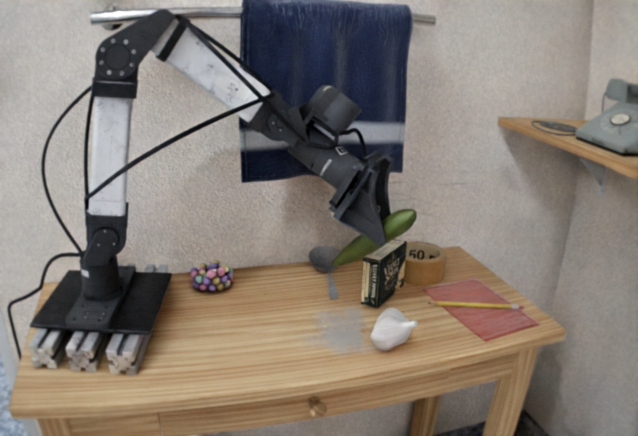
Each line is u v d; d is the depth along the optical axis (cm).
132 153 96.2
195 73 75.0
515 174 121.9
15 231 93.8
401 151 100.2
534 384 148.2
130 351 71.5
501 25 108.4
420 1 101.9
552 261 134.7
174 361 76.9
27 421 107.2
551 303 140.0
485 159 118.1
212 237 106.1
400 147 99.9
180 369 75.1
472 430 146.6
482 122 114.8
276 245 110.5
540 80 115.7
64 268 99.2
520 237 128.5
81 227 97.7
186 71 74.6
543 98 117.5
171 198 101.2
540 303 138.5
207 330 85.5
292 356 79.8
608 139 87.0
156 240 103.0
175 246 104.5
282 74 88.9
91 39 87.1
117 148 75.1
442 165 115.4
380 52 92.0
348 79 94.0
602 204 119.8
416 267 101.5
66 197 95.0
